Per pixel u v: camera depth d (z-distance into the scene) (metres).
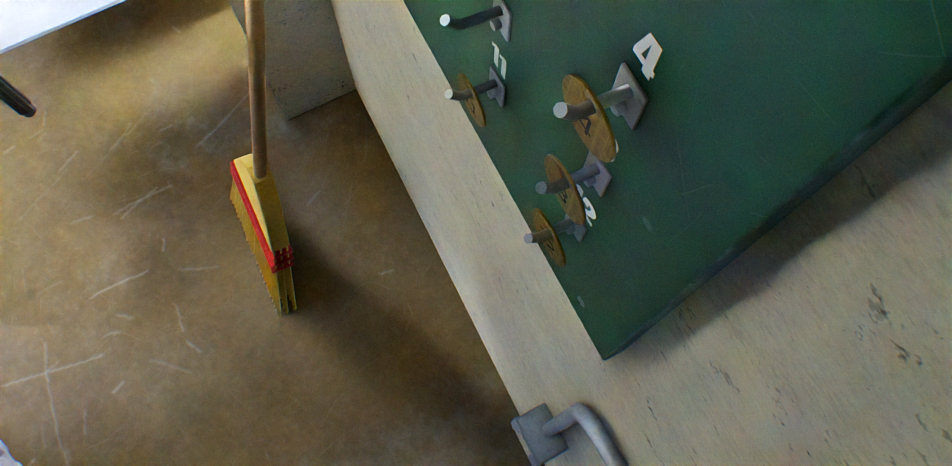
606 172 0.396
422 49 0.854
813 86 0.213
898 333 0.261
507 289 1.029
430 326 1.694
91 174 1.835
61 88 1.926
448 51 0.633
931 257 0.230
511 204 0.766
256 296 1.720
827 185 0.262
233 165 1.573
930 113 0.206
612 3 0.308
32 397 1.636
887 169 0.231
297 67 1.717
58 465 1.583
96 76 1.939
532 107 0.476
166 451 1.594
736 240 0.297
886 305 0.260
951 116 0.200
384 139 1.796
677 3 0.262
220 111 1.900
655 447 0.645
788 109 0.228
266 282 1.706
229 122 1.889
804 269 0.300
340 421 1.616
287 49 1.641
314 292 1.724
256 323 1.697
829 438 0.342
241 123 1.888
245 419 1.618
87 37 1.983
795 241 0.297
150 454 1.591
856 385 0.301
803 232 0.289
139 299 1.718
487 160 0.783
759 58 0.231
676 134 0.305
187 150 1.860
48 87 1.927
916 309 0.246
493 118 0.586
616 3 0.305
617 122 0.357
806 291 0.306
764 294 0.340
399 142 1.510
